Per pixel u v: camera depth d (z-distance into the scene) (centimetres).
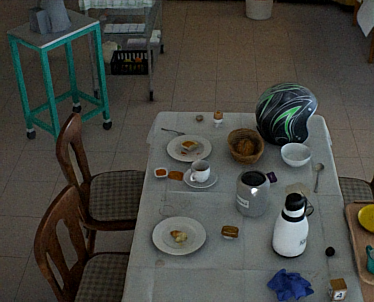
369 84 452.6
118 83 458.4
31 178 362.9
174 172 245.6
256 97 437.6
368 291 245.1
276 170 245.6
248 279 197.2
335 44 511.1
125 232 323.0
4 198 347.4
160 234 213.4
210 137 265.9
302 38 521.1
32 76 471.9
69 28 347.6
